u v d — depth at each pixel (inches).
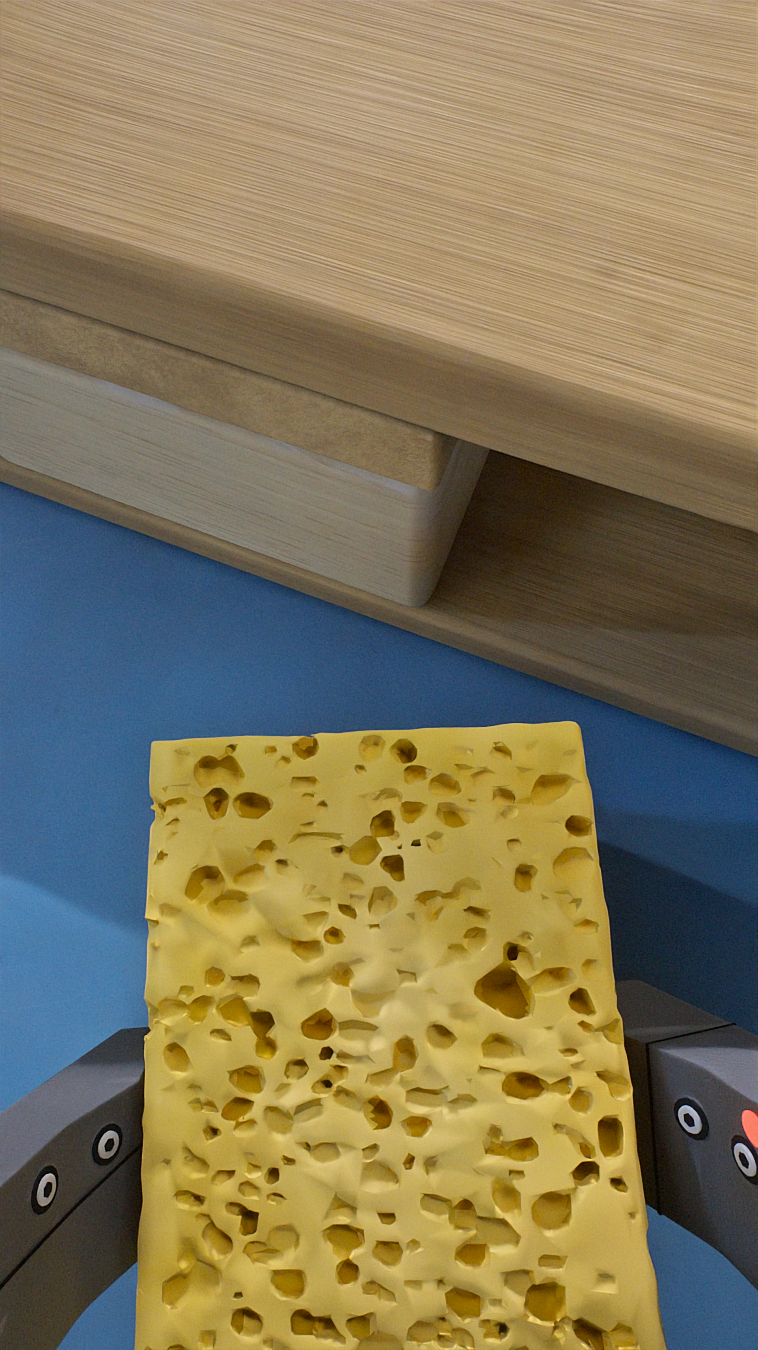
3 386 7.80
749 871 9.30
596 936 4.77
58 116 5.41
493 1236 4.47
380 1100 4.73
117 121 5.37
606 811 9.56
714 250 4.83
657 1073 4.67
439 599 9.44
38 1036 9.32
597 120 5.13
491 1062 4.64
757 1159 4.03
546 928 4.80
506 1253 4.39
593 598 9.33
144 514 10.01
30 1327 4.10
